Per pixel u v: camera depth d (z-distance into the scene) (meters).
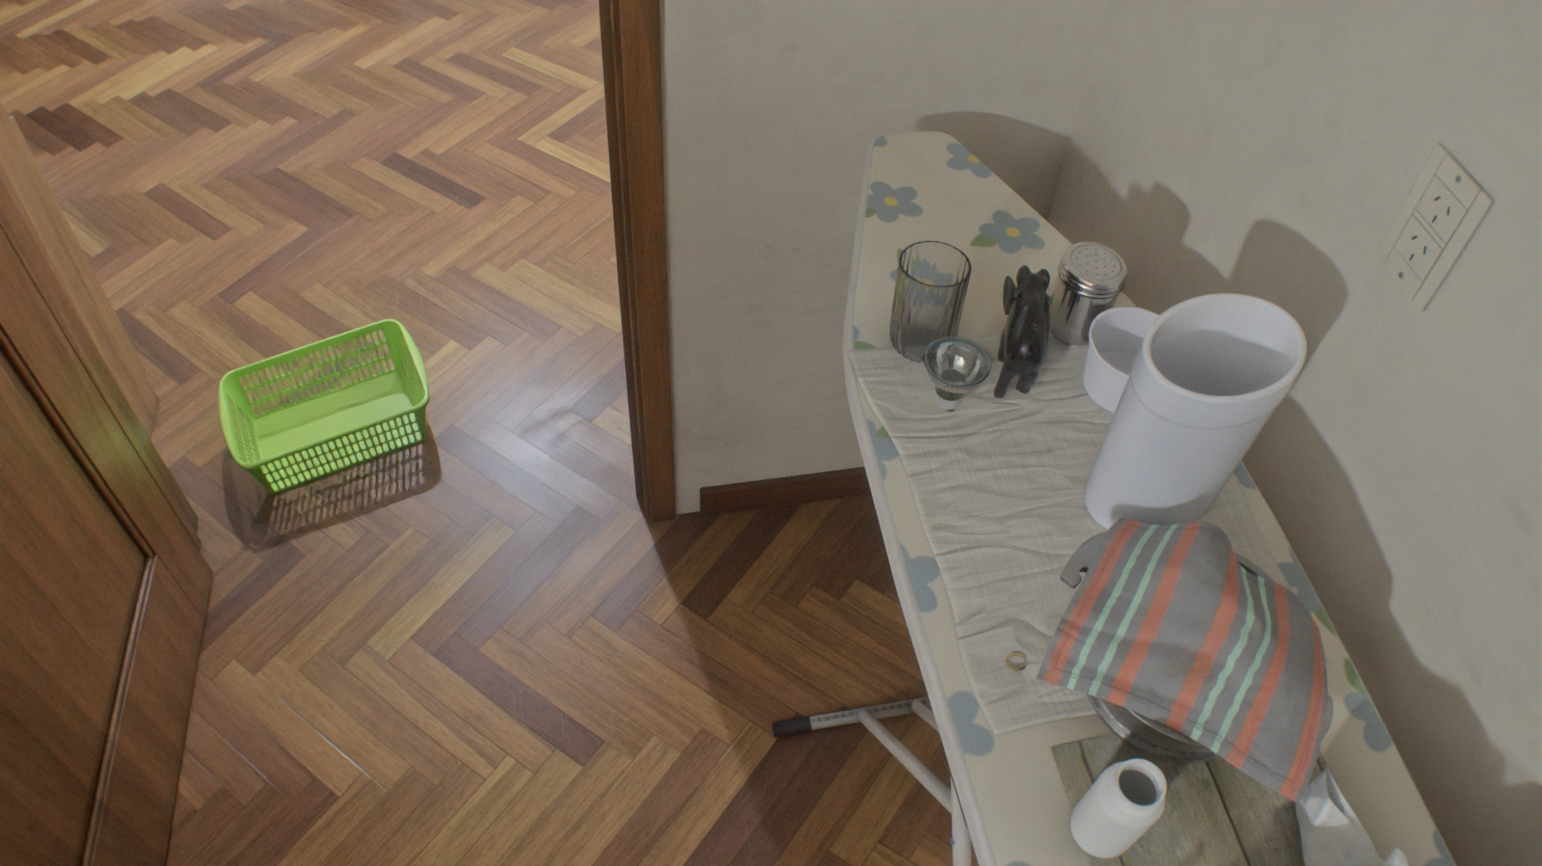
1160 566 0.762
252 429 2.003
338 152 2.612
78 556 1.334
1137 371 0.783
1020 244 1.129
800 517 1.956
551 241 2.415
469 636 1.764
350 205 2.476
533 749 1.642
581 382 2.143
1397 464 0.883
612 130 1.351
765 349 1.657
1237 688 0.708
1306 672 0.728
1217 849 0.714
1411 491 0.868
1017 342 0.935
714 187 1.397
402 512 1.919
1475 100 0.741
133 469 1.519
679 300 1.542
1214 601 0.730
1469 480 0.798
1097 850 0.699
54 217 1.658
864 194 1.176
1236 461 0.836
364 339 2.194
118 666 1.428
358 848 1.517
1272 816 0.730
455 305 2.269
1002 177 1.477
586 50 2.954
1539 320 0.711
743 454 1.850
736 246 1.484
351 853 1.511
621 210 1.454
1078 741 0.767
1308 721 0.707
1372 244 0.882
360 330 2.045
